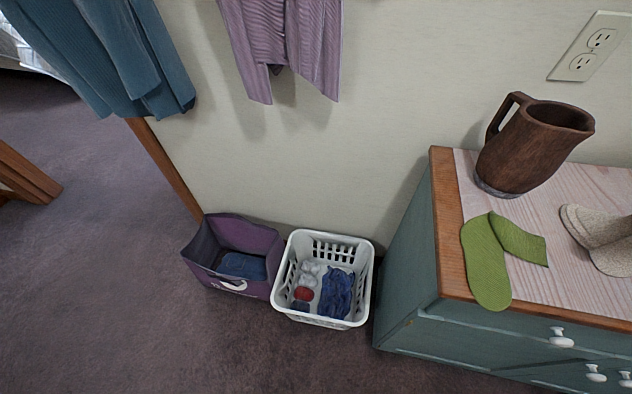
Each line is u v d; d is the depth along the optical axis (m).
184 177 1.061
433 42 0.513
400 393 1.010
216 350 1.097
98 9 0.460
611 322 0.410
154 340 1.120
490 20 0.470
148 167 1.756
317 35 0.462
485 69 0.533
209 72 0.662
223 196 1.117
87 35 0.556
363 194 0.924
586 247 0.481
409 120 0.658
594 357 0.575
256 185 1.007
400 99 0.619
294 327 1.153
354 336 1.132
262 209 1.138
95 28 0.489
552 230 0.508
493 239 0.492
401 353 1.002
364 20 0.506
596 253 0.467
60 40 0.529
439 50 0.522
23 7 0.476
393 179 0.836
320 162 0.840
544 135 0.431
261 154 0.864
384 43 0.531
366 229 1.102
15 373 1.053
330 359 1.078
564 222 0.514
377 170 0.818
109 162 1.783
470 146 0.683
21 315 1.185
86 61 0.576
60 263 1.335
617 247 0.442
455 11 0.469
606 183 0.584
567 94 0.542
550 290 0.437
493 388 1.023
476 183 0.579
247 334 1.135
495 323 0.551
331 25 0.464
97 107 0.646
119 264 1.331
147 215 1.517
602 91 0.527
